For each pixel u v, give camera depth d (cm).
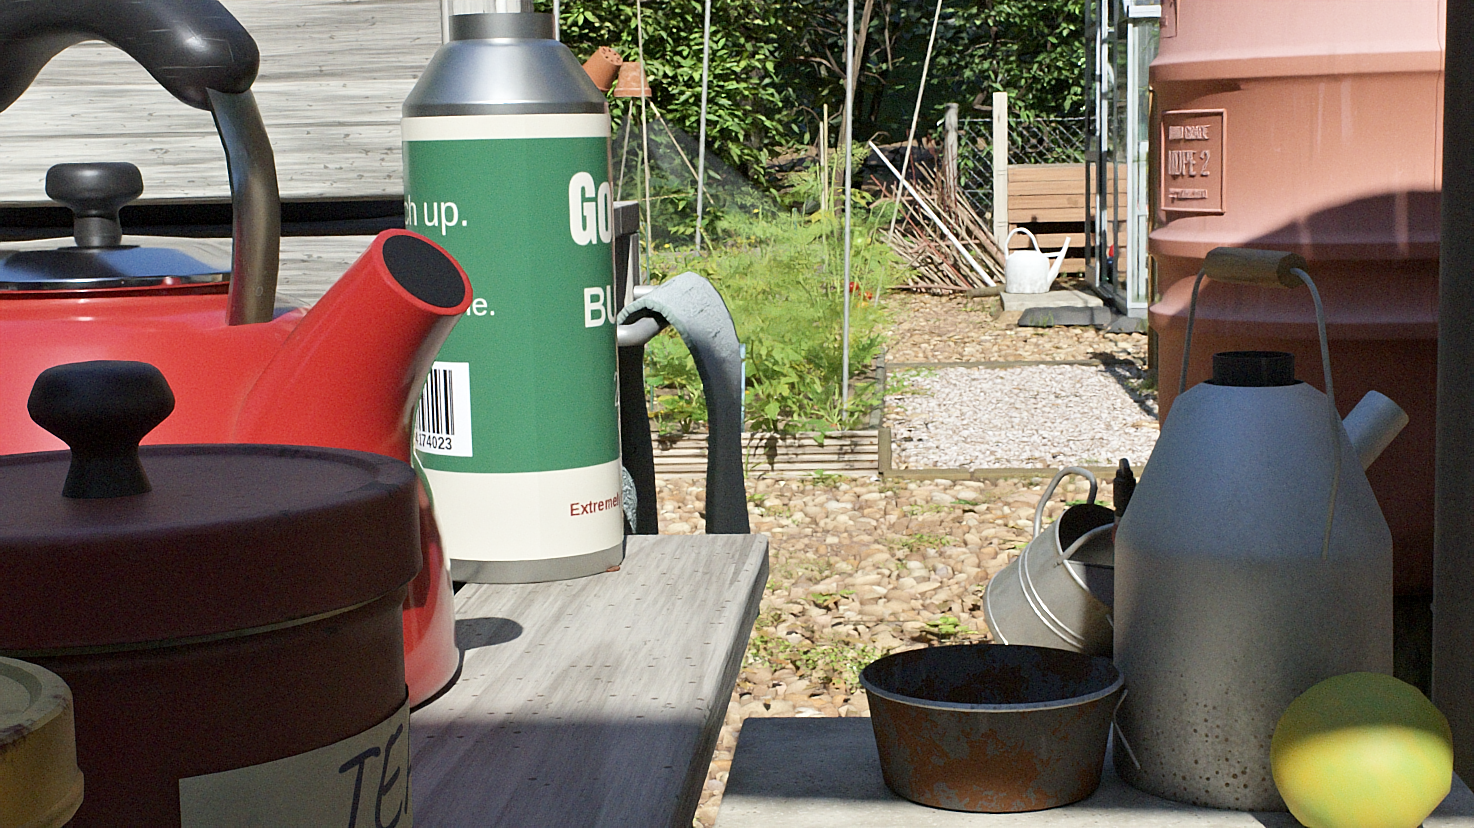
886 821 129.1
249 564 31.7
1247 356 136.3
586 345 69.9
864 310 646.2
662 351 586.8
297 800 33.0
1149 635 131.9
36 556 30.6
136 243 53.8
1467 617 171.8
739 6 1130.7
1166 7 302.2
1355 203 280.6
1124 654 134.6
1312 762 120.5
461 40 69.5
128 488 35.0
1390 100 278.0
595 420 70.5
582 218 69.4
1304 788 120.8
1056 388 736.8
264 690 32.5
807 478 556.4
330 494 34.6
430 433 70.4
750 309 605.9
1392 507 285.8
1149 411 662.8
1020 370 794.1
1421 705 121.0
